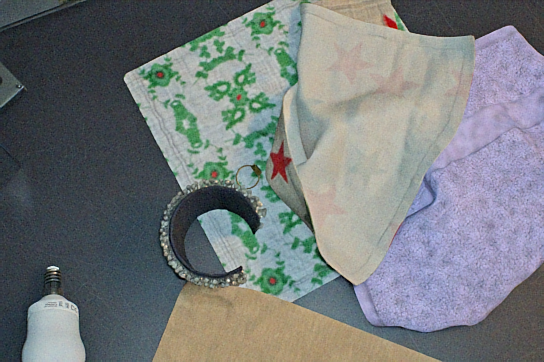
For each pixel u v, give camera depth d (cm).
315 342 59.5
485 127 61.0
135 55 65.4
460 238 57.1
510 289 58.0
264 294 59.9
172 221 56.9
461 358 59.5
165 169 63.0
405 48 65.3
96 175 62.8
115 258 61.2
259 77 64.9
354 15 66.1
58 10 67.1
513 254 57.2
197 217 61.9
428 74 63.7
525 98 63.5
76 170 62.9
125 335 59.7
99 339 59.6
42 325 55.8
